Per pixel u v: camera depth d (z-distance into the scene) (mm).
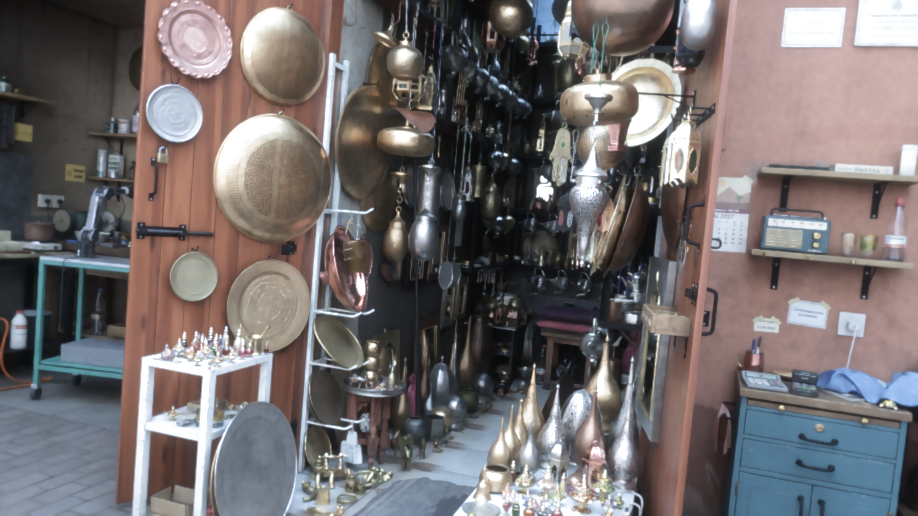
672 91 2680
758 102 2645
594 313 5428
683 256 2308
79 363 4106
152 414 2834
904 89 2491
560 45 2723
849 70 2545
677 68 2248
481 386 4811
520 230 6106
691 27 2081
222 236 2964
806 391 2301
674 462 2100
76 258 4093
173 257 2827
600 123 2245
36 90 4721
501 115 5899
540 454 2588
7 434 3486
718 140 1962
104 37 5194
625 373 5340
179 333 2877
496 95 4895
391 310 4182
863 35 2520
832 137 2569
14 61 4553
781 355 2643
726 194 2689
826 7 2563
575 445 2539
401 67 3649
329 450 3473
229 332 3032
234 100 2939
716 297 2046
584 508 2257
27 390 4239
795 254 2466
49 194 4895
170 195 2793
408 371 4534
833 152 2569
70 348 4107
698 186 2154
